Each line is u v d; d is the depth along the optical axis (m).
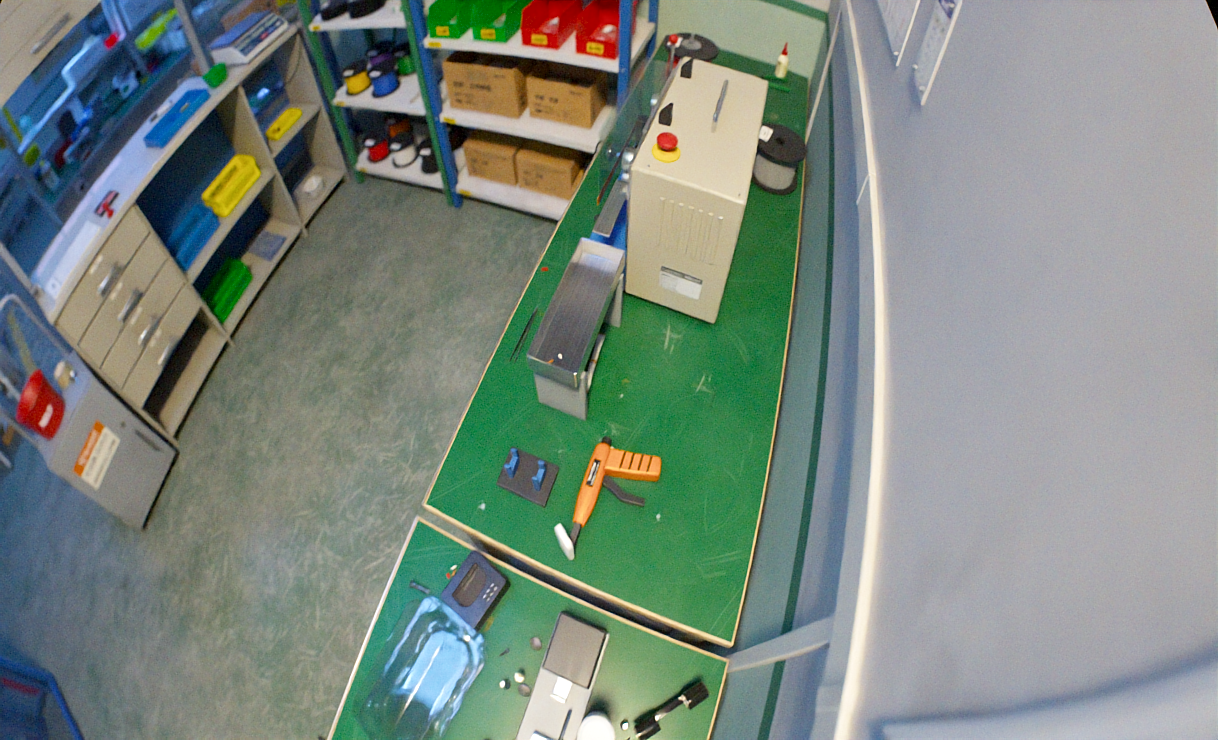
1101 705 0.093
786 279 1.070
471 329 1.940
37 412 0.885
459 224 2.227
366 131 2.662
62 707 0.954
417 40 1.601
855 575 0.366
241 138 1.766
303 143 2.389
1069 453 0.158
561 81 1.840
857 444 0.449
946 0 0.362
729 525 0.811
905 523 0.322
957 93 0.342
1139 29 0.101
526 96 1.832
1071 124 0.172
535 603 0.750
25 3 0.504
